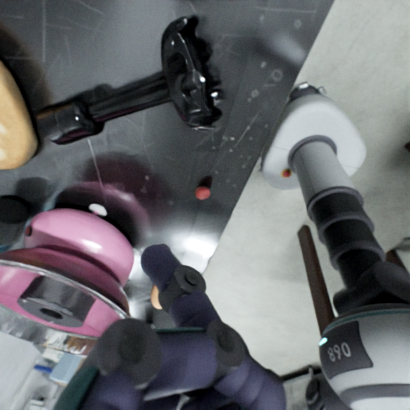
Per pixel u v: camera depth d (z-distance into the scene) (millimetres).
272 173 1017
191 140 322
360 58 897
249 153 321
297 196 1386
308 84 929
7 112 295
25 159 363
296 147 912
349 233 543
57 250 377
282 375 3953
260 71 253
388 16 806
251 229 1645
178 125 310
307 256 1374
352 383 341
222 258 1940
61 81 296
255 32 231
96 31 253
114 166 376
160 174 372
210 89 267
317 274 1236
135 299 723
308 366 3422
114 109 258
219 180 361
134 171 377
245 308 2490
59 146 367
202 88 268
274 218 1537
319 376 496
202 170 353
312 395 477
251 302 2376
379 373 313
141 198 416
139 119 314
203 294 69
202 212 415
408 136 1059
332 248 558
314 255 1336
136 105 248
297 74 249
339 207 600
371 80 939
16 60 288
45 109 286
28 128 322
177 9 229
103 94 299
